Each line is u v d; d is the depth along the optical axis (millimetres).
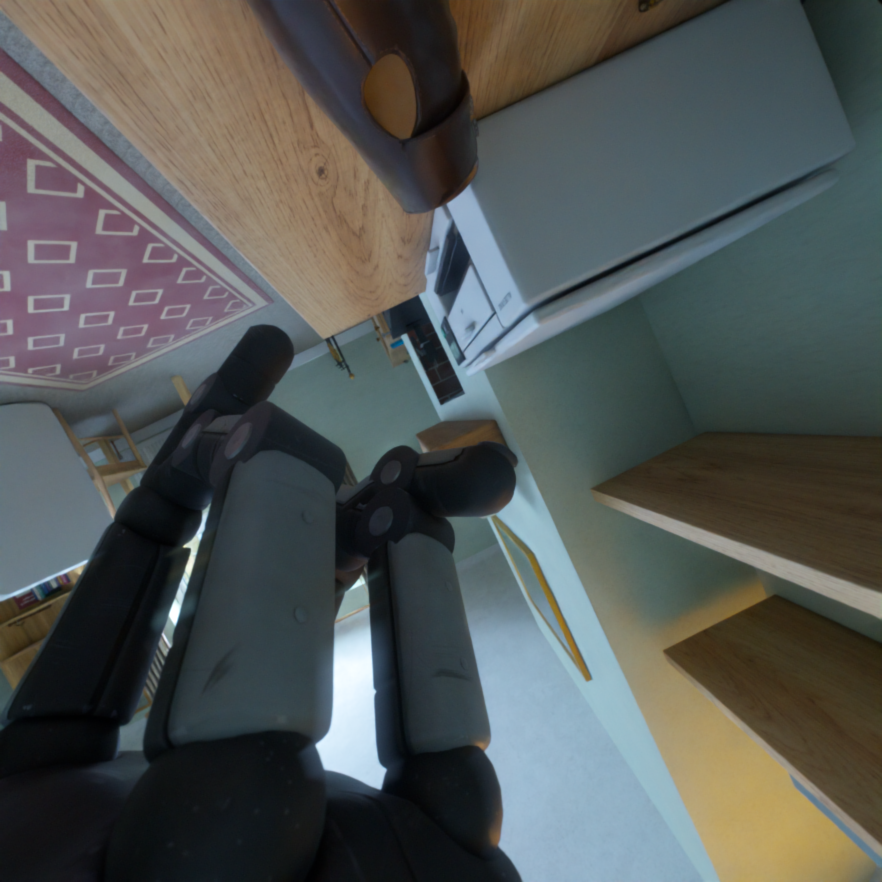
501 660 2311
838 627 730
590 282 405
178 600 3810
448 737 63
